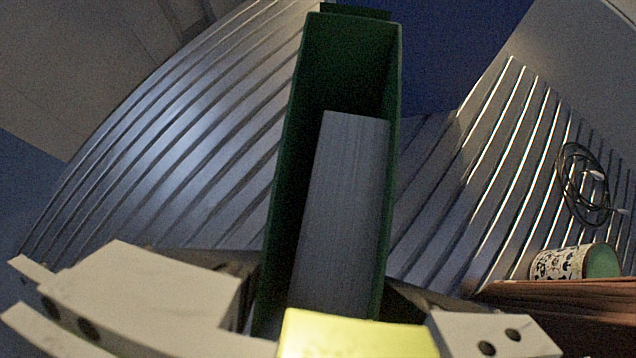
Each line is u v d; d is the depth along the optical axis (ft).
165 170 1.162
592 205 1.023
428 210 1.065
